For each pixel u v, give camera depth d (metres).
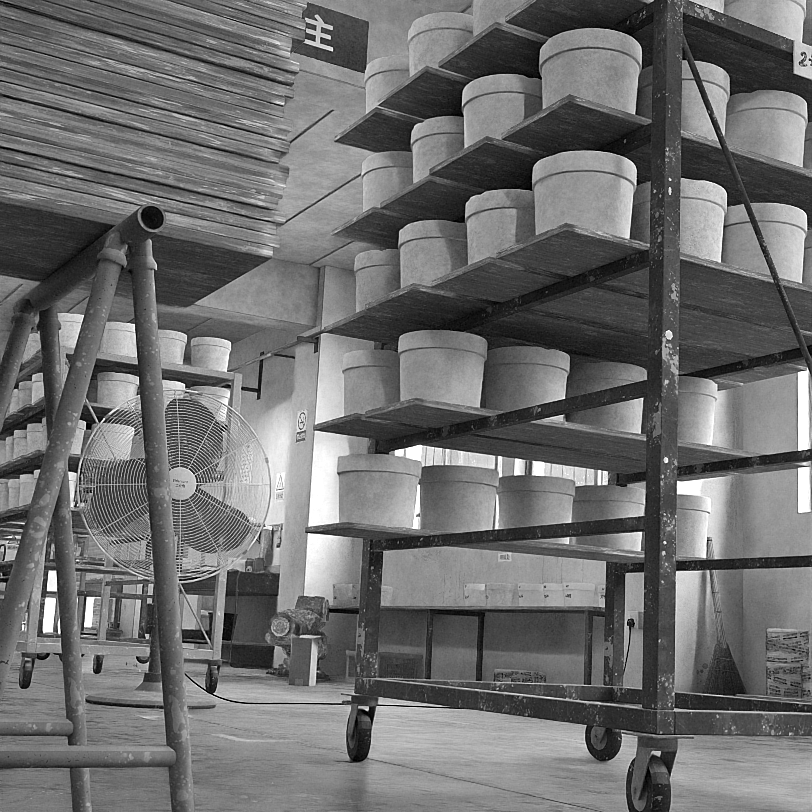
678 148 2.292
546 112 2.323
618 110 2.319
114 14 1.431
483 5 2.634
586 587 6.945
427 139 2.799
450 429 2.816
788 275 2.518
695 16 2.367
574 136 2.416
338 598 9.401
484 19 2.627
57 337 1.677
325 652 8.615
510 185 2.691
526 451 3.148
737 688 6.023
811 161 2.706
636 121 2.338
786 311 2.406
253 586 10.786
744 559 3.019
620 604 3.420
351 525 2.774
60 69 1.396
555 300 2.665
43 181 1.368
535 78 2.572
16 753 1.235
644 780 2.110
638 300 2.632
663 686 2.108
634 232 2.473
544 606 6.997
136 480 4.747
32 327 1.677
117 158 1.411
